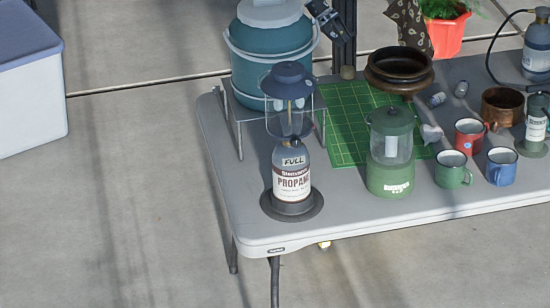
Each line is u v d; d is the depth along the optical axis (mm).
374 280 3677
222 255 3814
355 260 3768
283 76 2587
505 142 3057
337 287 3654
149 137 4453
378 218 2790
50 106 4349
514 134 3089
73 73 4913
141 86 4807
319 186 2913
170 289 3672
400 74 3191
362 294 3620
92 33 5229
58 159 4342
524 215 3940
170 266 3773
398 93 3204
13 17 4438
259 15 2827
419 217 2812
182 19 5314
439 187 2891
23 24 4381
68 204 4089
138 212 4035
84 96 4741
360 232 2789
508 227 3886
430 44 3344
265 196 2876
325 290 3644
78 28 5279
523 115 3104
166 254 3828
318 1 2971
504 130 3108
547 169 2941
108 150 4384
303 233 2754
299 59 2878
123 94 4743
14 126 4299
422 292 3617
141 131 4492
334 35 3038
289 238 2751
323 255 3796
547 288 3603
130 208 4057
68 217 4022
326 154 3037
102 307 3605
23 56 4155
